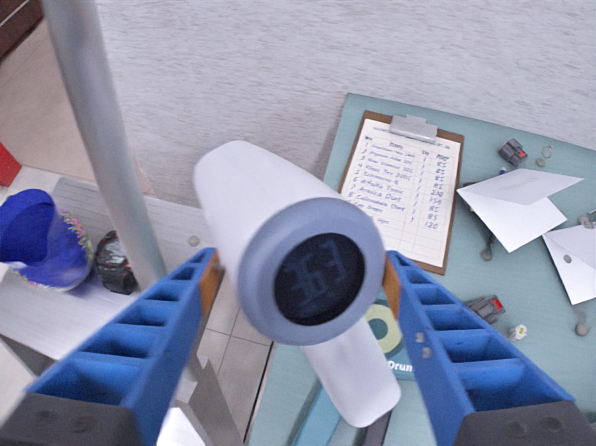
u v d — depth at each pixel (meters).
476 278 0.463
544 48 0.456
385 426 0.358
